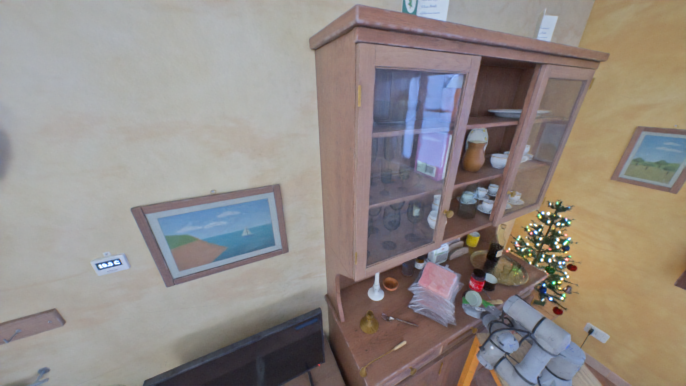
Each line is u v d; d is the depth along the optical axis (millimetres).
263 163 831
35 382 719
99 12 531
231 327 1039
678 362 1325
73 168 608
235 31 656
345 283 1269
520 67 1231
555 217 1473
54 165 590
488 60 986
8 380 720
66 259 673
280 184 891
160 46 597
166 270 794
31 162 569
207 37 633
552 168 1217
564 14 1286
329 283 1150
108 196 663
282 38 714
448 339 1012
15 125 536
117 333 819
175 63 623
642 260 1380
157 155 680
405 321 1077
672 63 1167
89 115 585
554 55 853
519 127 977
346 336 1020
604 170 1457
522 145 991
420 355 946
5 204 576
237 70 692
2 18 475
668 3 1147
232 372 876
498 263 1461
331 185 854
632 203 1375
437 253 1402
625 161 1356
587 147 1509
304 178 928
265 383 989
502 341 797
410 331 1042
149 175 689
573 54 876
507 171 1054
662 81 1204
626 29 1279
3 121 526
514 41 704
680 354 1313
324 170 897
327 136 799
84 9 519
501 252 1433
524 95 1293
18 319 667
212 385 854
